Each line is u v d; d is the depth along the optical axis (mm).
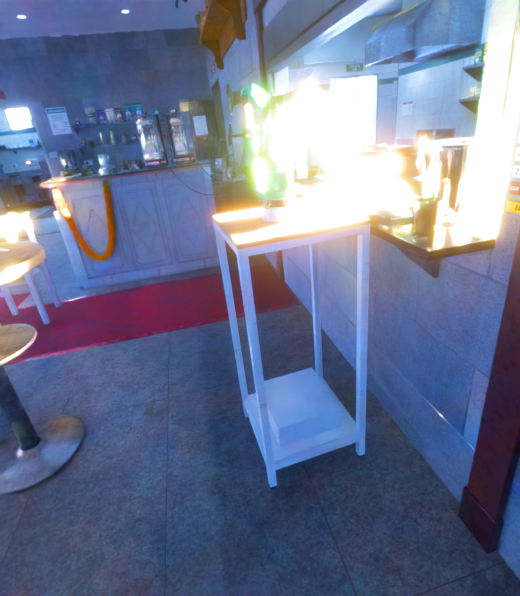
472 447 1198
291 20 1958
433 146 1027
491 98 848
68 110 5789
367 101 11315
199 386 2100
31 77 5517
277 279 3440
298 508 1372
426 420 1439
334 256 2066
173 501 1452
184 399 2010
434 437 1406
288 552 1235
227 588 1156
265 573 1184
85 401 2082
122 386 2176
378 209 1185
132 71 5793
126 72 5776
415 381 1465
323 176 2360
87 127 5940
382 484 1426
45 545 1343
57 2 4230
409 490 1392
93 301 3412
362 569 1165
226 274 1479
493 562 1146
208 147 6233
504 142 861
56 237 6138
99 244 3602
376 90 6817
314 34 1745
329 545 1241
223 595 1139
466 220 995
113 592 1179
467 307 1095
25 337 1568
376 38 4615
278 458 1412
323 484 1452
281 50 2285
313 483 1461
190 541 1302
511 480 1039
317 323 1712
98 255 3587
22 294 3780
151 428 1833
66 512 1456
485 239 953
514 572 1120
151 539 1323
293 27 1949
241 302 3060
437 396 1335
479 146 906
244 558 1232
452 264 1124
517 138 759
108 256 3614
